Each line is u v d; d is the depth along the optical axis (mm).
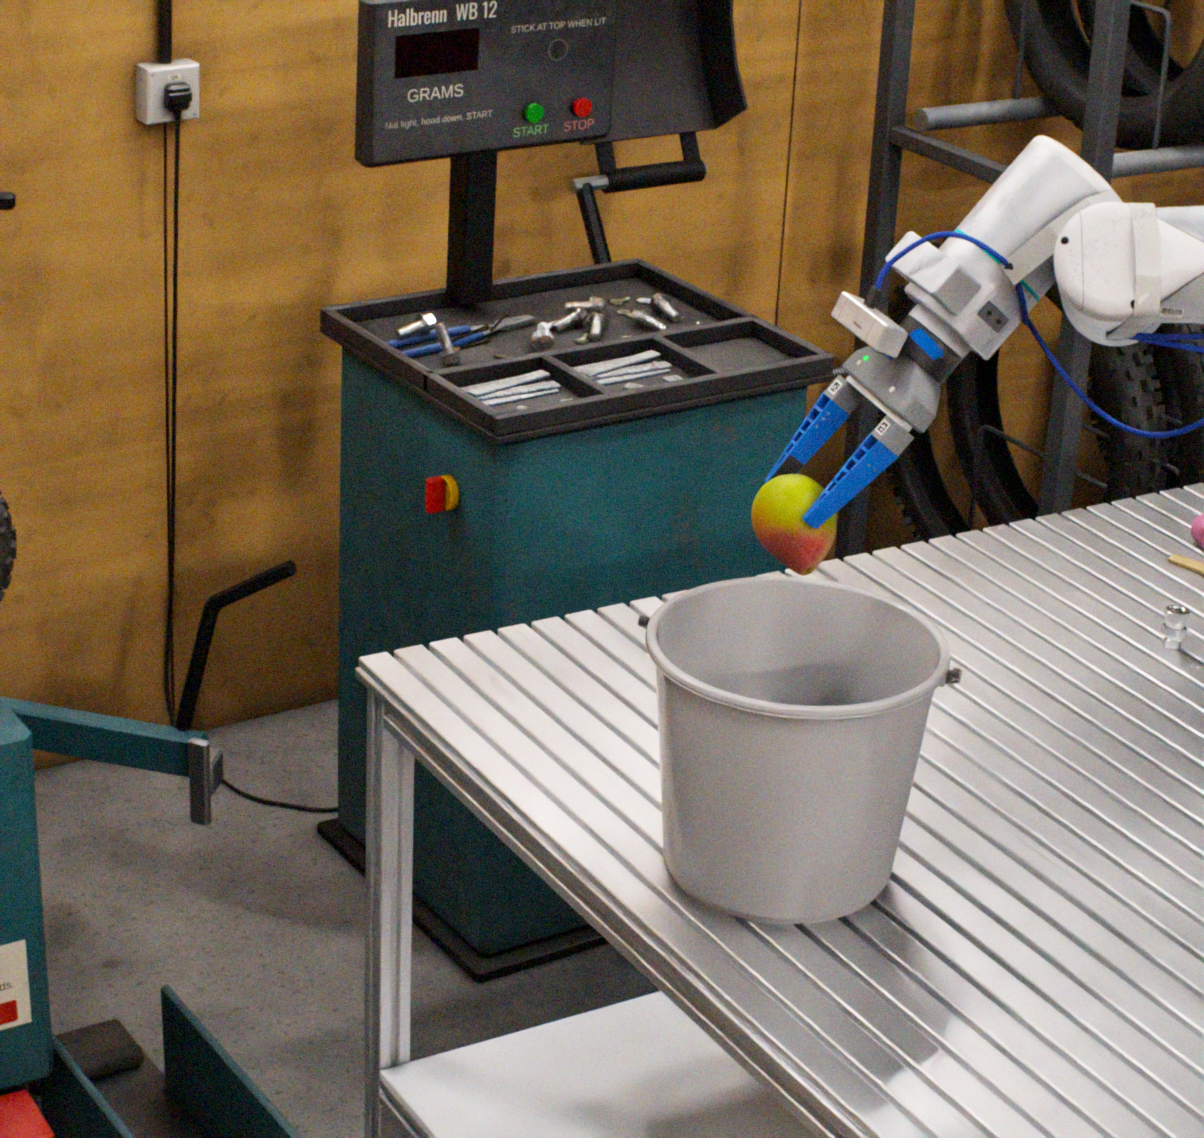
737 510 3566
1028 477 5128
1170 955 2353
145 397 3944
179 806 4012
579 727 2712
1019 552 3196
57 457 3896
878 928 2378
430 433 3448
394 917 2951
